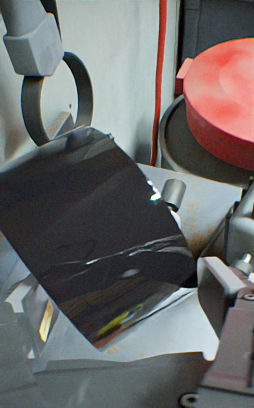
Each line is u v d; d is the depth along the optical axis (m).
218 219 0.476
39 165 0.105
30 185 0.100
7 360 0.051
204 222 0.475
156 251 0.106
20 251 0.094
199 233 0.468
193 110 0.601
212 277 0.105
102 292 0.103
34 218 0.096
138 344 0.409
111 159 0.103
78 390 0.052
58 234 0.096
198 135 0.658
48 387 0.053
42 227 0.096
